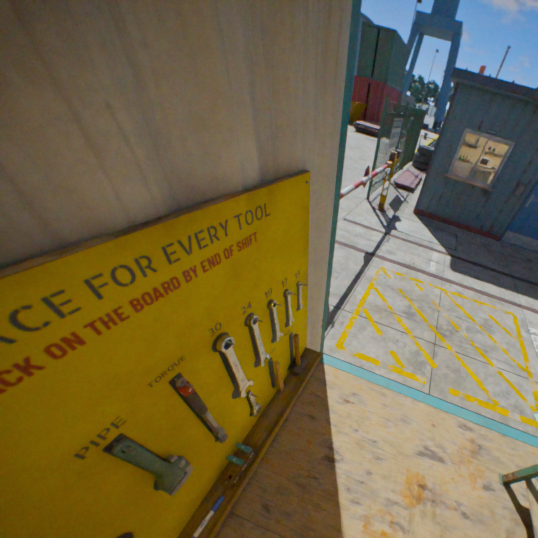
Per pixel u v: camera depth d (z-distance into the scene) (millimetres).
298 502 1431
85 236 354
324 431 1750
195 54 400
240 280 664
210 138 480
